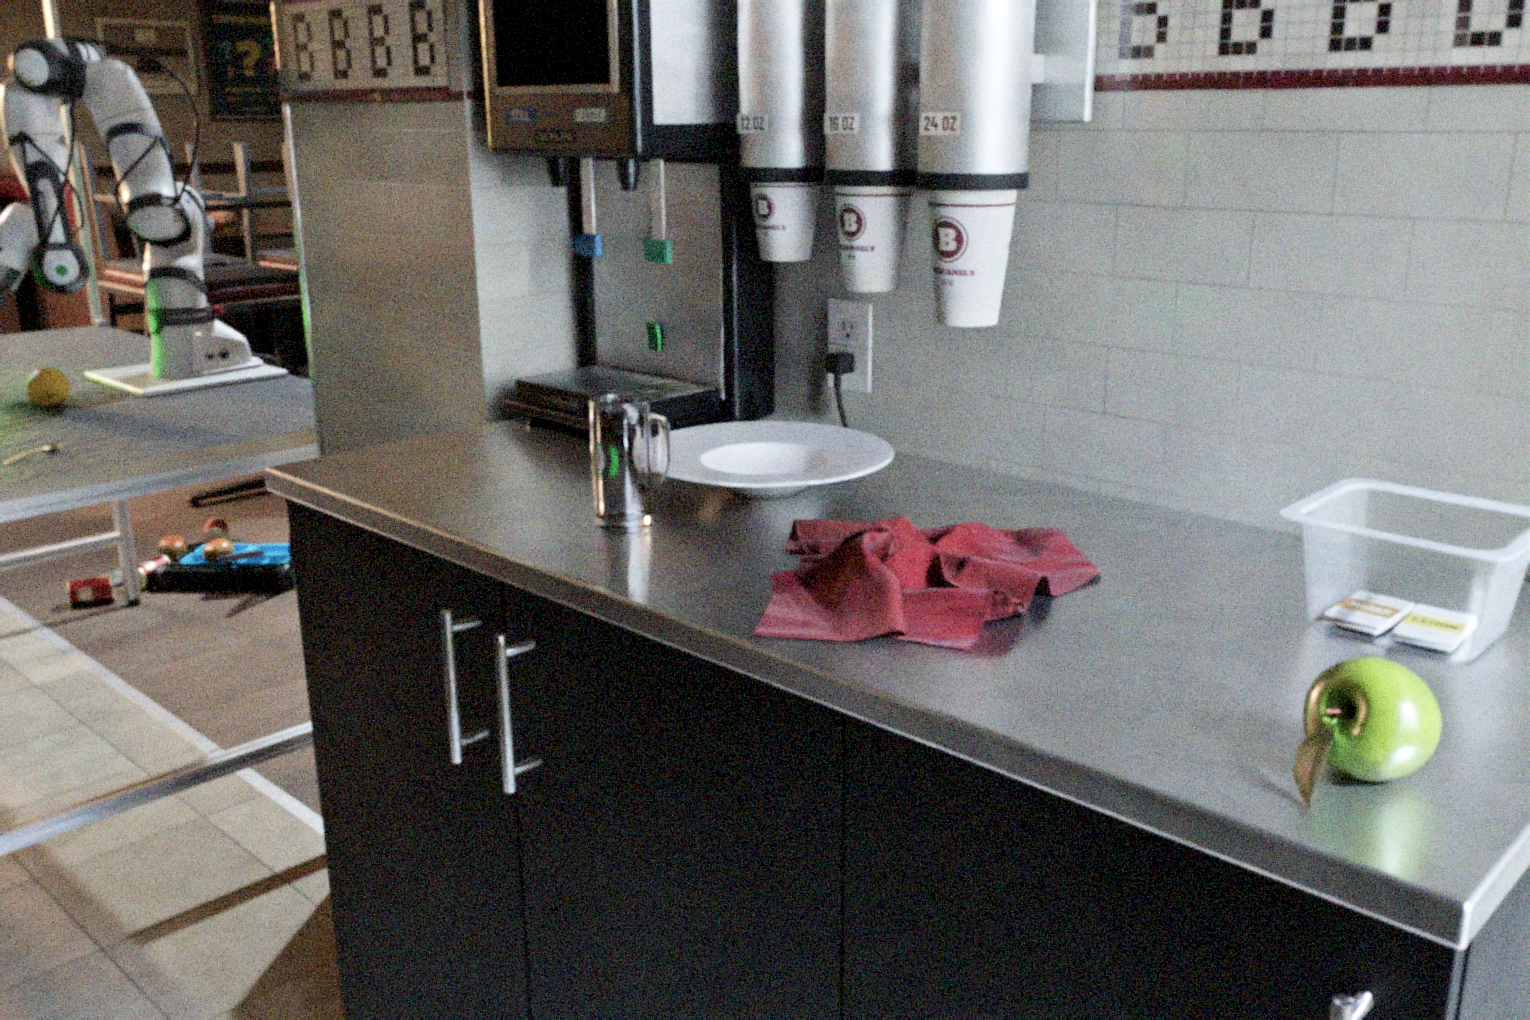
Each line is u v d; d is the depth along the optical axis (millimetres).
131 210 2617
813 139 1541
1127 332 1452
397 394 2052
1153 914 889
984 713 955
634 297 1846
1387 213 1243
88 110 7025
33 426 2397
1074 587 1201
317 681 1703
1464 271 1207
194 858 2469
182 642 3485
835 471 1439
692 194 1726
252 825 2583
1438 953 759
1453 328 1224
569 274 1954
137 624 3610
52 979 2125
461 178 1819
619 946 1345
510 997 1523
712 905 1223
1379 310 1266
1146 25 1363
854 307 1691
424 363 1980
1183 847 862
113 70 2627
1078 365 1503
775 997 1187
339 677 1657
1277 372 1346
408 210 1926
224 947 2204
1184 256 1389
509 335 1898
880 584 1111
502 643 1306
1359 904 764
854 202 1476
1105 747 903
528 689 1363
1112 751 897
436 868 1583
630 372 1872
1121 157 1415
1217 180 1348
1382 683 827
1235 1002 859
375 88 1914
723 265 1716
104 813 2242
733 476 1428
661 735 1224
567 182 1921
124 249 7286
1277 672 1022
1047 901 949
